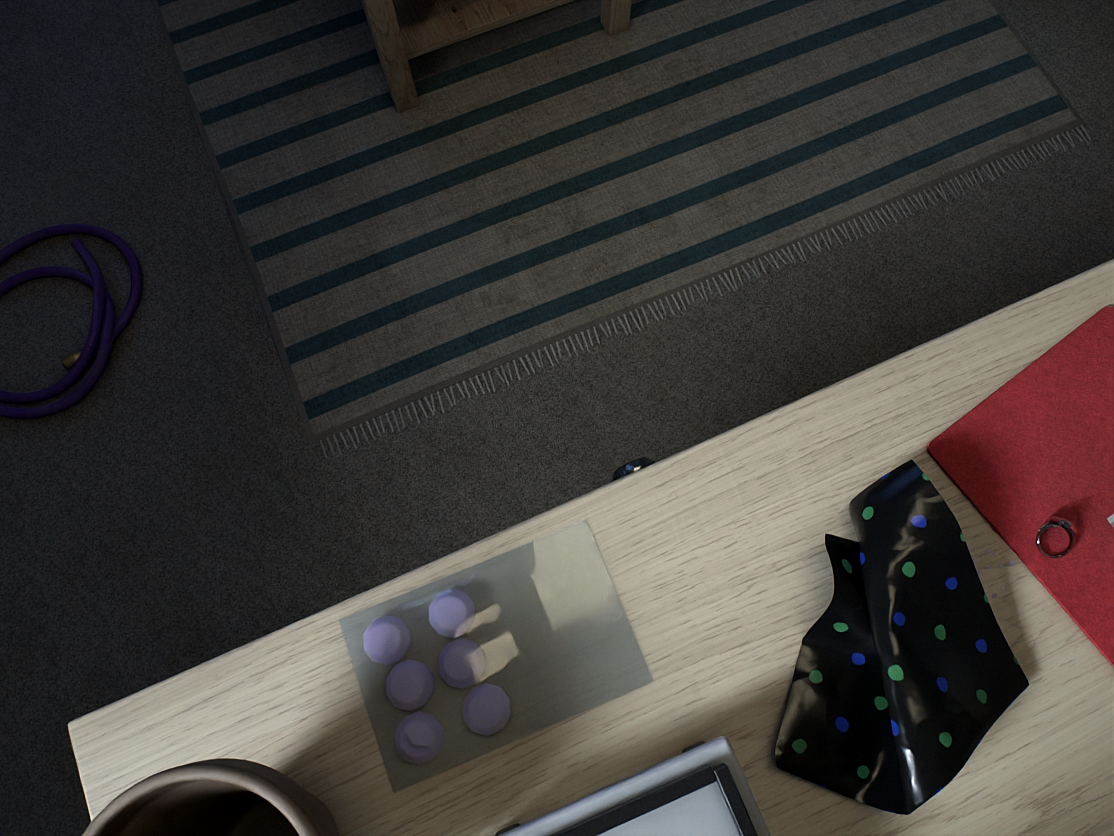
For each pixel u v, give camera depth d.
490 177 1.395
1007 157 1.407
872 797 0.381
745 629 0.411
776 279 1.336
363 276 1.337
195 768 0.300
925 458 0.438
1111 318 0.461
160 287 1.334
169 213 1.378
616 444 1.249
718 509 0.430
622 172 1.397
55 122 1.437
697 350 1.297
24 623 1.167
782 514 0.429
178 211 1.379
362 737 0.395
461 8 1.364
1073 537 0.413
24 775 1.104
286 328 1.308
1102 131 1.427
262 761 0.392
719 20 1.499
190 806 0.334
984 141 1.417
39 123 1.436
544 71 1.464
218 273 1.342
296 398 1.272
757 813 0.343
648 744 0.394
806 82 1.456
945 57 1.473
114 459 1.243
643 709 0.399
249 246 1.355
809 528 0.426
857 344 1.300
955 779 0.389
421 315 1.315
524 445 1.249
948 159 1.405
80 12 1.514
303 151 1.412
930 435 0.442
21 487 1.230
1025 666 0.405
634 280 1.333
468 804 0.386
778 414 0.446
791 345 1.300
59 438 1.254
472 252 1.350
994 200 1.382
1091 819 0.383
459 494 1.226
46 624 1.167
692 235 1.359
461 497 1.224
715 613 0.413
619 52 1.477
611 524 0.427
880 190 1.386
